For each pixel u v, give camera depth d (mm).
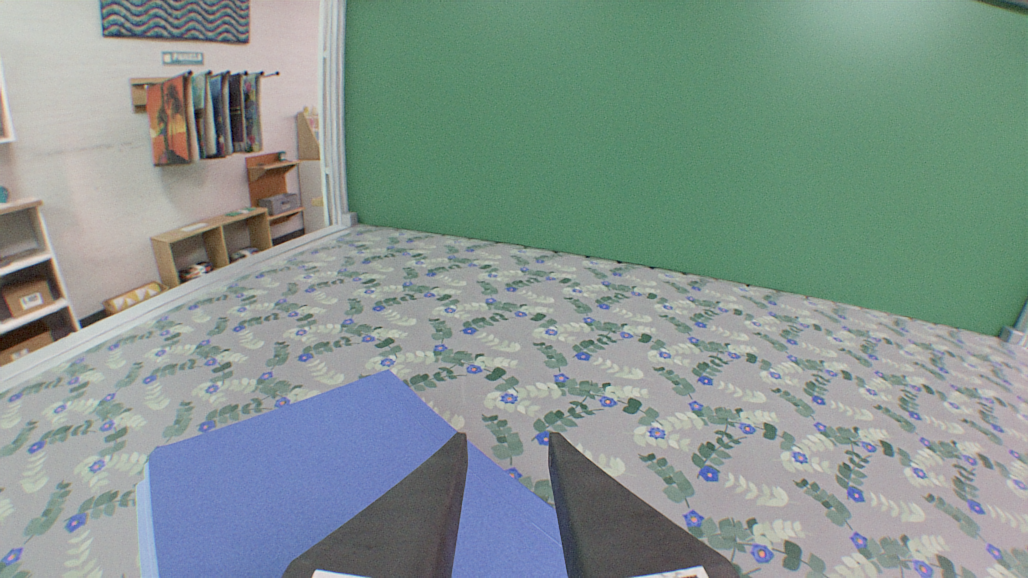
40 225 1184
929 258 492
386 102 755
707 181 609
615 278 628
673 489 254
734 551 202
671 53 551
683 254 669
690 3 507
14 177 1180
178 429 259
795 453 276
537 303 532
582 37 589
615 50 580
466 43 656
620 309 526
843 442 281
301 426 267
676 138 602
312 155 3234
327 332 433
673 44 544
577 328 474
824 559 183
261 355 377
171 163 1846
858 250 545
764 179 572
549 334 458
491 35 636
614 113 622
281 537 179
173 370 330
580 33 587
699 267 666
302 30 2888
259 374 347
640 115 609
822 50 458
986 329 474
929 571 155
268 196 3063
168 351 359
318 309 484
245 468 218
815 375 381
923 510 198
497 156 721
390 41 700
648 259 695
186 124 1750
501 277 610
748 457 278
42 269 1397
